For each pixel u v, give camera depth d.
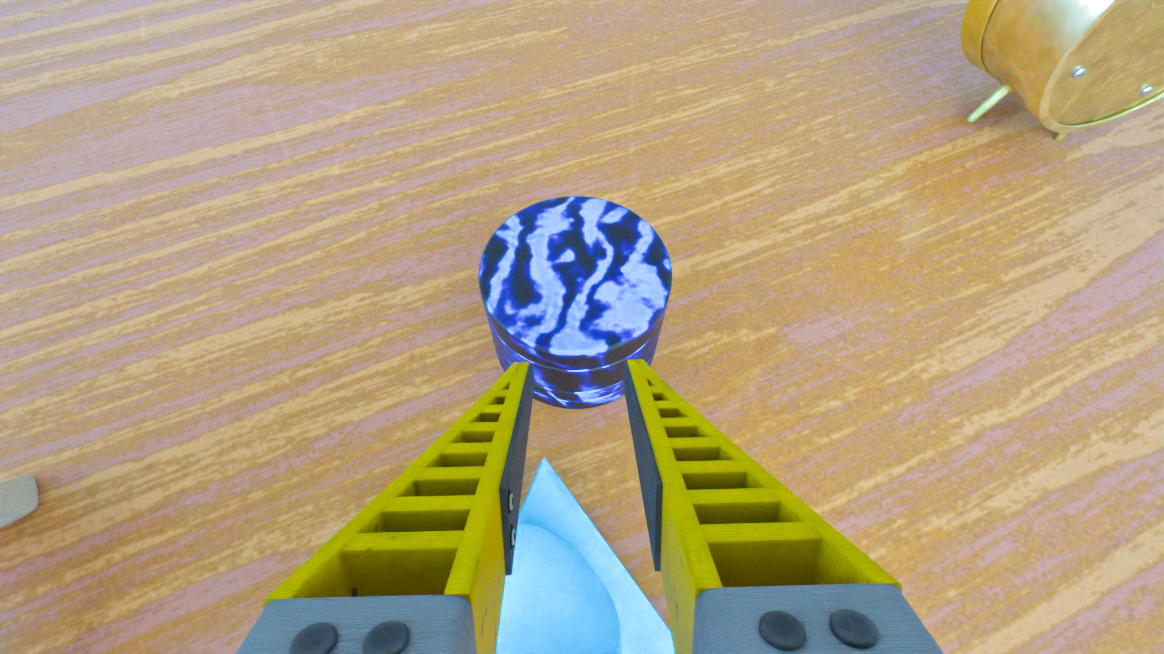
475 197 0.261
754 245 0.247
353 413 0.208
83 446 0.201
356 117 0.288
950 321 0.228
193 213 0.256
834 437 0.203
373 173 0.269
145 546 0.184
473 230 0.251
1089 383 0.214
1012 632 0.172
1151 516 0.190
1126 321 0.228
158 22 0.329
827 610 0.060
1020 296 0.234
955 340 0.224
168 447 0.201
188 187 0.264
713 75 0.306
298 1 0.340
